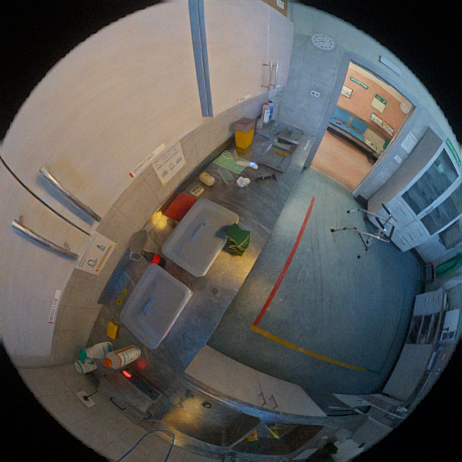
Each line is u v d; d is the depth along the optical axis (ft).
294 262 5.586
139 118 0.691
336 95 3.105
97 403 0.935
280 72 1.595
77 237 0.713
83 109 0.313
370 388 2.832
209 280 2.535
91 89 0.256
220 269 2.600
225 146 3.653
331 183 7.062
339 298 4.976
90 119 0.400
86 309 1.879
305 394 2.793
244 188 3.201
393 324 4.081
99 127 0.490
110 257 2.186
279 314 4.925
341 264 5.474
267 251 5.766
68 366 1.174
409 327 3.515
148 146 0.920
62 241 0.594
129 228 2.366
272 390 2.735
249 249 2.716
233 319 4.917
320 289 5.166
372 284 5.036
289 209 6.421
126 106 0.543
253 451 1.003
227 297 2.431
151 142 0.920
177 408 2.056
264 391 2.578
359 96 4.911
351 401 2.190
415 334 3.029
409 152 2.426
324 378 3.748
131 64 0.310
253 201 3.076
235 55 0.768
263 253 5.742
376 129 6.228
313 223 6.168
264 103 3.944
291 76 3.418
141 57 0.307
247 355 4.421
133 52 0.232
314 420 1.286
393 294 4.690
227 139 3.572
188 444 1.071
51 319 0.521
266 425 1.840
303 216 6.294
